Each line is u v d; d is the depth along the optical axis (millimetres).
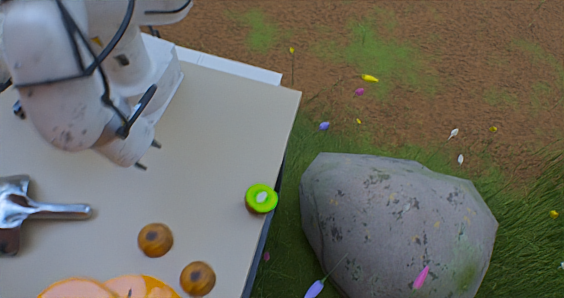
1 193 689
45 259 683
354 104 1687
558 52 1882
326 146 1599
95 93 445
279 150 795
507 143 1658
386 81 1744
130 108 545
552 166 1578
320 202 1252
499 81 1783
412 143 1630
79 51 401
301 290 1374
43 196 727
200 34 1779
